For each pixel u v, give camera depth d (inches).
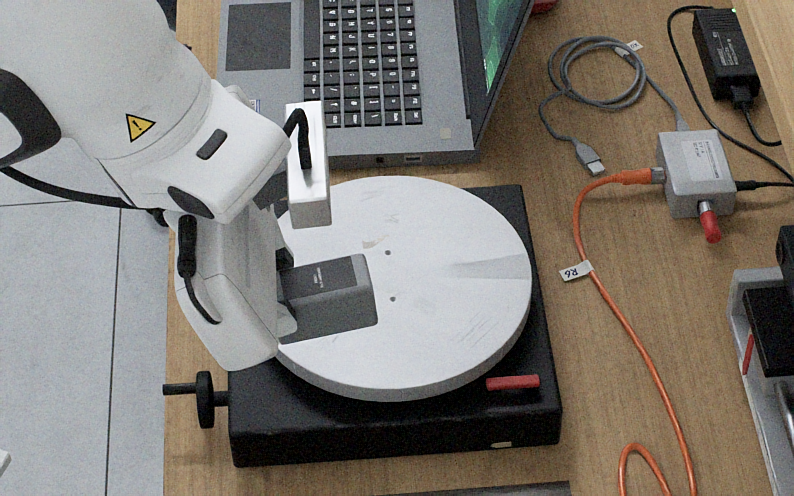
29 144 35.74
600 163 55.81
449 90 57.87
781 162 56.07
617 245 53.46
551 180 55.62
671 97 58.50
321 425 46.10
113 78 34.75
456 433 46.66
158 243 95.14
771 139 56.89
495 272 48.57
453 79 58.28
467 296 47.93
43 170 99.63
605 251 53.28
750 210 54.47
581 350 50.38
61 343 89.91
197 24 61.85
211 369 50.10
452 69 58.67
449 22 60.54
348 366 46.17
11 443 85.10
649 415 48.57
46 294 92.48
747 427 48.17
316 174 38.15
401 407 46.50
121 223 96.33
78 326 90.76
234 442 46.16
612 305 51.38
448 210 50.40
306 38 60.03
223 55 59.45
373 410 46.44
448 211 50.37
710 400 48.91
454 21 60.58
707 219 52.97
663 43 60.62
